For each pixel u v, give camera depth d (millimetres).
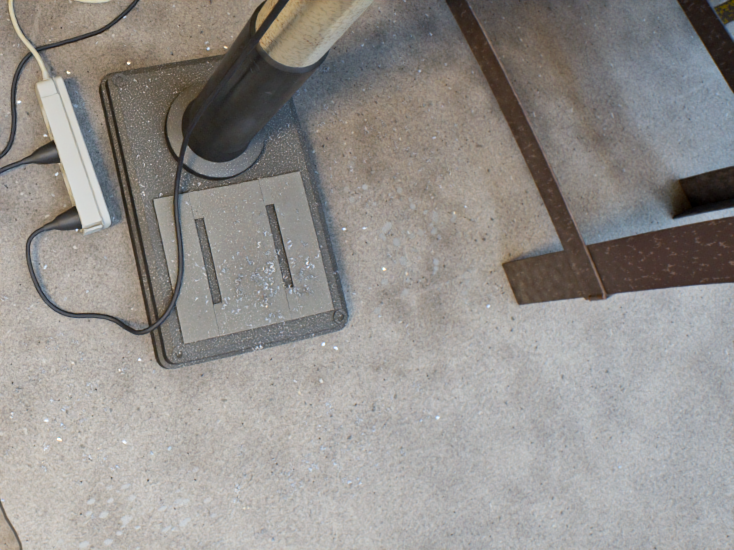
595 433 1003
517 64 1161
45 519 995
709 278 684
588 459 994
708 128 1130
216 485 1004
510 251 1080
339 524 984
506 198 1102
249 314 1004
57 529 992
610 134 1128
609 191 1102
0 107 1146
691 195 1086
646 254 764
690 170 1110
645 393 1016
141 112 1084
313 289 1011
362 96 1147
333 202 1104
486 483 991
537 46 1170
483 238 1086
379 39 1172
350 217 1098
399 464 1004
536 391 1024
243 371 1044
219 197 1045
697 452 991
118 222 1100
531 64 1161
